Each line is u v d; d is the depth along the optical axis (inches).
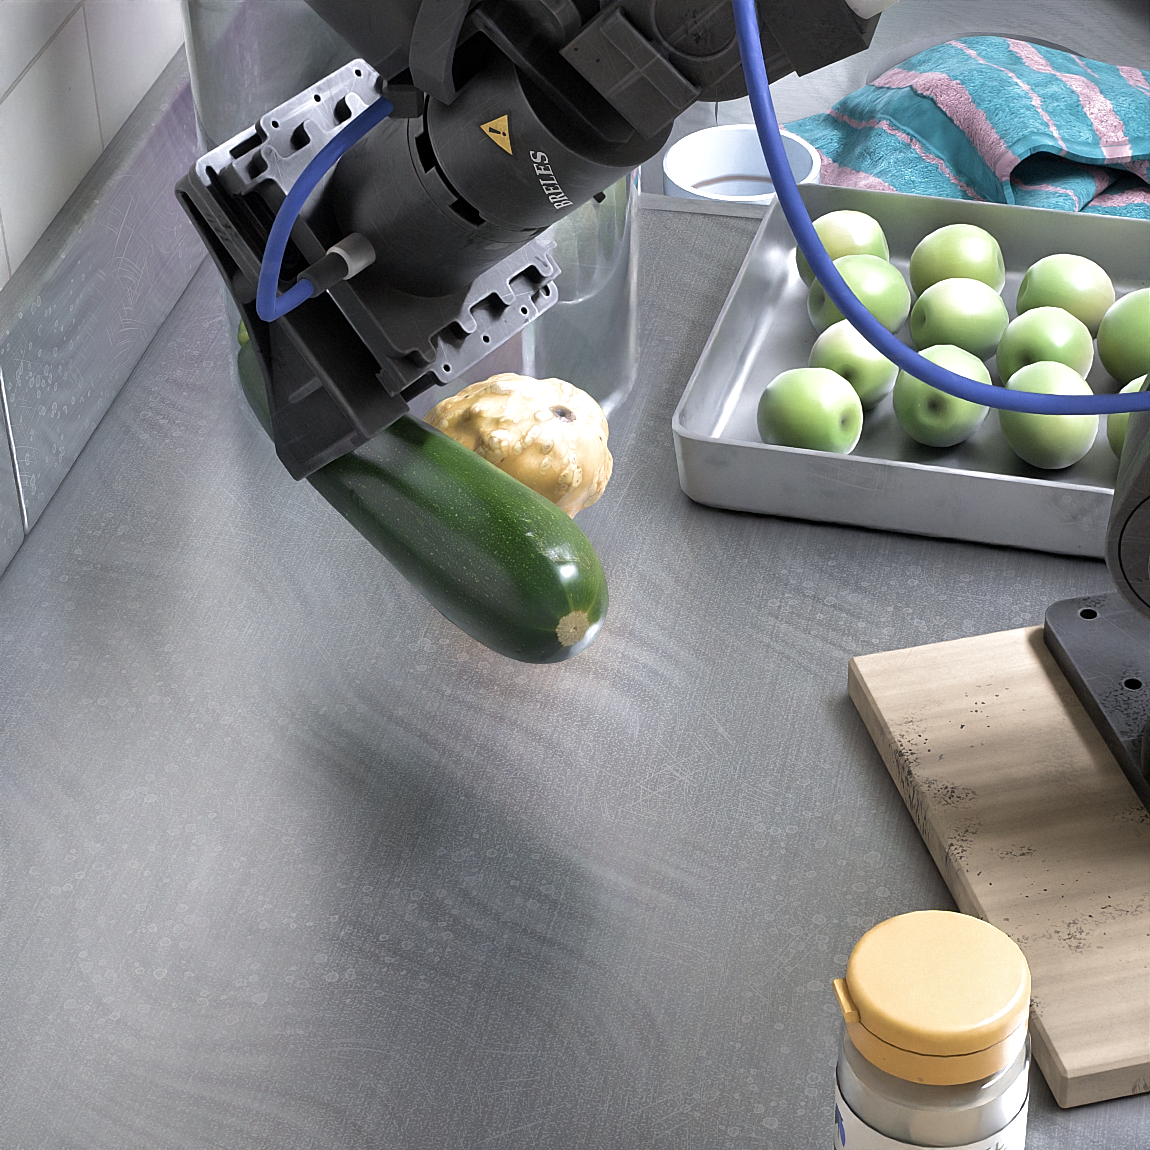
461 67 33.24
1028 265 48.38
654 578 42.31
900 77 62.89
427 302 36.19
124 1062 34.83
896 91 61.57
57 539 43.51
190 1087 34.47
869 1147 29.96
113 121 46.49
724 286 48.84
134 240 46.53
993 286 46.85
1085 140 58.49
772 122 29.52
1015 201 58.84
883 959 29.56
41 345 43.22
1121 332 44.92
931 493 42.22
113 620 41.87
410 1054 34.80
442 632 41.42
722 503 43.42
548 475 41.26
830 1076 34.32
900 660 39.61
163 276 48.02
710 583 42.18
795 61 31.36
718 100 31.94
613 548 42.94
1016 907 35.64
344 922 36.67
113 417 46.14
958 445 44.57
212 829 38.16
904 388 43.87
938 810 37.12
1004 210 48.00
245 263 35.93
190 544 43.32
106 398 46.07
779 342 47.09
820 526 43.24
